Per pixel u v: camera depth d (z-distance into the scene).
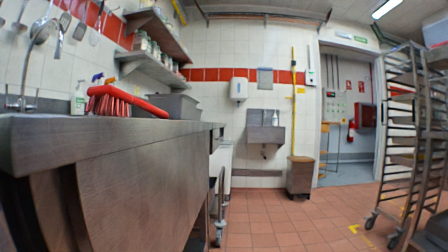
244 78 2.305
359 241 1.131
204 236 1.006
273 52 2.436
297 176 2.111
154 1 1.159
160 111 0.425
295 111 2.467
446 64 0.568
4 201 0.119
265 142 2.143
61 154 0.107
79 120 0.128
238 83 2.290
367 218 1.249
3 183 0.116
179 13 2.099
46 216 0.098
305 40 2.409
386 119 1.214
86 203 0.136
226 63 2.465
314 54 2.409
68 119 0.115
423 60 0.690
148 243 0.258
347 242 1.158
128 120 0.214
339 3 1.985
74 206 0.227
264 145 2.298
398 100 1.086
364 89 4.047
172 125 0.387
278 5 2.338
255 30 2.427
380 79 2.517
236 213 1.830
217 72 2.475
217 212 1.346
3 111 0.318
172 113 0.692
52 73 0.584
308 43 2.410
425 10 1.290
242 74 2.466
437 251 0.483
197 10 2.436
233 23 2.432
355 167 3.709
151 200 0.287
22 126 0.069
